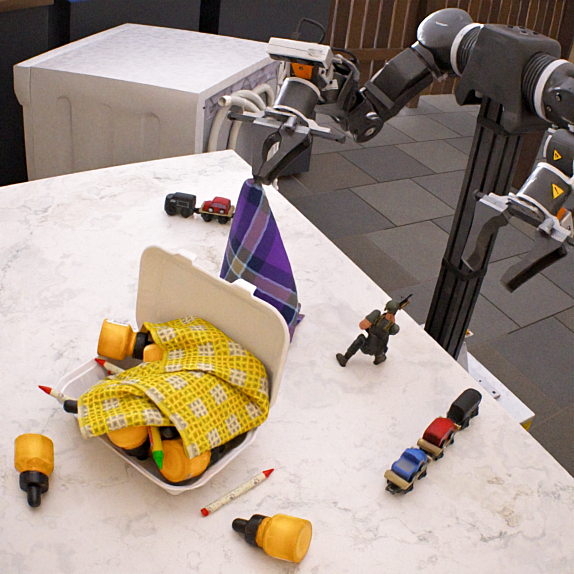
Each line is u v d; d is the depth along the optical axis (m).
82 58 1.774
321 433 0.839
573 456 1.854
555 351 2.289
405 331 1.037
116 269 1.092
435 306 1.252
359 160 3.499
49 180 1.339
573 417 2.002
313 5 2.689
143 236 1.188
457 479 0.792
